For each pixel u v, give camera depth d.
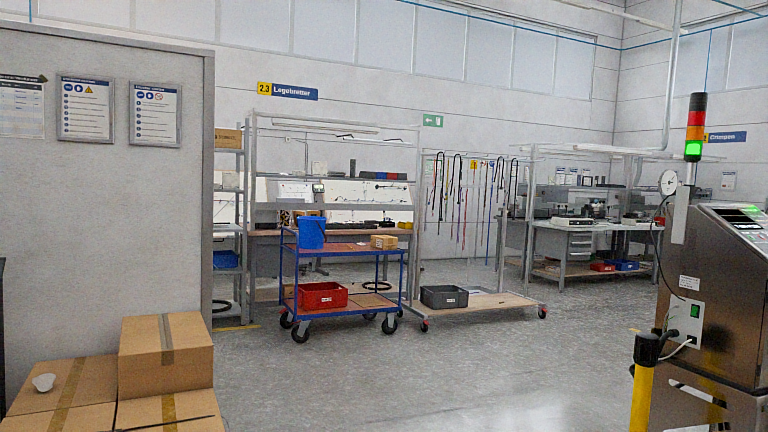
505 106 8.872
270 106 7.037
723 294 1.728
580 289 6.709
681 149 8.858
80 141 2.461
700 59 8.607
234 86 6.793
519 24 8.876
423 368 3.698
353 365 3.691
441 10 7.993
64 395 2.097
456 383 3.458
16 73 2.327
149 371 2.119
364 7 7.552
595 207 6.659
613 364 3.972
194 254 2.764
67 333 2.532
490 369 3.742
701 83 8.590
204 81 2.683
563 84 9.487
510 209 7.410
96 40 2.445
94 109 2.474
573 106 9.595
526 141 9.171
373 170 7.856
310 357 3.807
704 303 1.785
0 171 2.340
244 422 2.793
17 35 2.313
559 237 6.536
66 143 2.443
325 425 2.803
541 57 9.179
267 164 7.106
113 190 2.555
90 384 2.215
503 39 8.756
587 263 7.699
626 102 9.881
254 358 3.734
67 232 2.485
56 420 1.895
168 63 2.604
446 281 6.804
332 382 3.376
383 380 3.449
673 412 1.916
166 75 2.606
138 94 2.553
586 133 9.825
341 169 7.615
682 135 8.842
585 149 6.549
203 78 2.688
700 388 1.823
